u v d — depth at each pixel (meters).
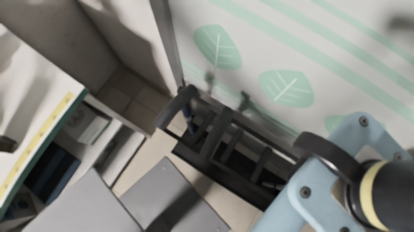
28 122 0.494
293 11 0.287
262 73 0.468
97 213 0.424
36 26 0.738
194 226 1.208
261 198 1.257
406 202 0.063
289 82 0.439
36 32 0.751
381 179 0.078
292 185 0.096
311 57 0.343
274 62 0.411
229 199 1.272
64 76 0.532
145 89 1.421
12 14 0.628
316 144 0.100
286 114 0.578
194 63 0.630
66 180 0.795
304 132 0.111
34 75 0.527
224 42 0.447
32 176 0.785
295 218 0.098
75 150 0.843
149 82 1.367
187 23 0.464
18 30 0.679
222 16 0.380
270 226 0.100
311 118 0.518
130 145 1.213
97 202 0.430
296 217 0.099
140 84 1.428
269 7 0.305
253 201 1.249
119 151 1.200
